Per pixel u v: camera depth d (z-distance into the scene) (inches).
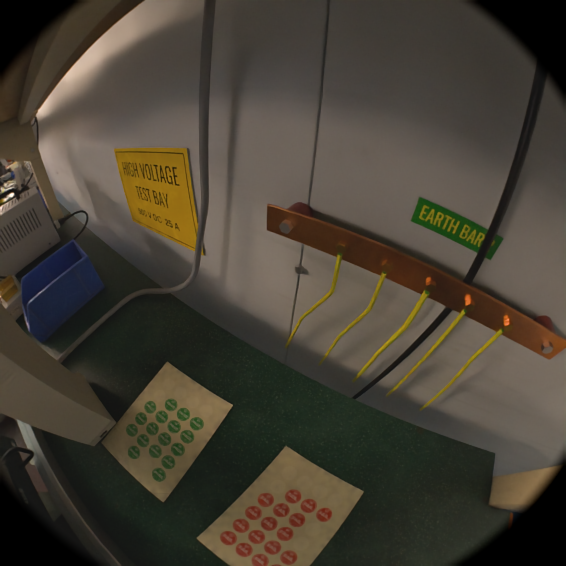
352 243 6.19
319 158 6.09
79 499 4.47
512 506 3.45
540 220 3.22
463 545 3.42
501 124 2.79
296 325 10.83
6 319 4.08
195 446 7.51
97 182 16.00
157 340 11.09
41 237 14.88
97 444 6.60
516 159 2.59
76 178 19.54
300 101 5.20
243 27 4.15
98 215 20.74
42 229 14.72
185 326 11.89
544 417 5.27
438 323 6.03
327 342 11.18
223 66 5.33
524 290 4.32
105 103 9.14
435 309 6.74
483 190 3.95
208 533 4.83
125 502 5.09
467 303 4.88
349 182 6.08
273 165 7.03
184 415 8.46
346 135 5.25
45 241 15.42
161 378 9.58
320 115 5.26
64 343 9.96
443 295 5.36
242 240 10.06
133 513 4.84
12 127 10.47
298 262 9.07
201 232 9.55
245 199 8.55
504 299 4.90
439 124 3.74
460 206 4.58
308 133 5.75
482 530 3.60
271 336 13.84
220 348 11.11
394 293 7.41
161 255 15.90
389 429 8.12
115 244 22.11
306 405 9.19
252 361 10.70
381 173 5.39
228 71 5.40
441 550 3.56
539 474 3.20
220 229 10.42
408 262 5.51
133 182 12.15
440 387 8.58
